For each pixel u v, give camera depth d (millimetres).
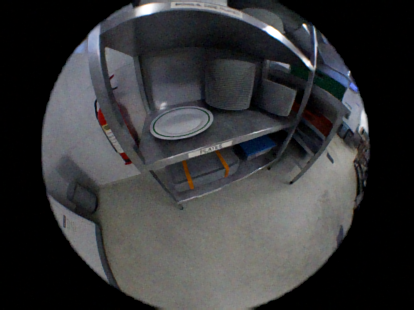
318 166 815
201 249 459
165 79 456
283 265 227
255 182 808
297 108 545
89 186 629
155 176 330
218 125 385
